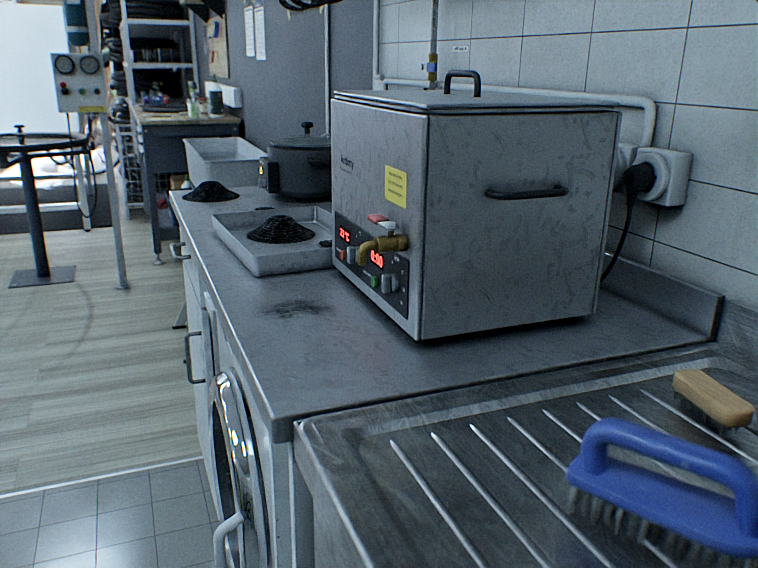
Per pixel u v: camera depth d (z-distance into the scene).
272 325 0.901
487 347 0.841
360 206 0.957
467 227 0.796
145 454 2.154
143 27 6.275
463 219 0.790
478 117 0.755
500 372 0.774
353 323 0.912
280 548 0.986
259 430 1.075
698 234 0.899
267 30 3.192
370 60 1.978
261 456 1.085
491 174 0.785
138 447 2.192
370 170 0.902
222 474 1.445
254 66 3.570
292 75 2.845
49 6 4.346
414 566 0.475
